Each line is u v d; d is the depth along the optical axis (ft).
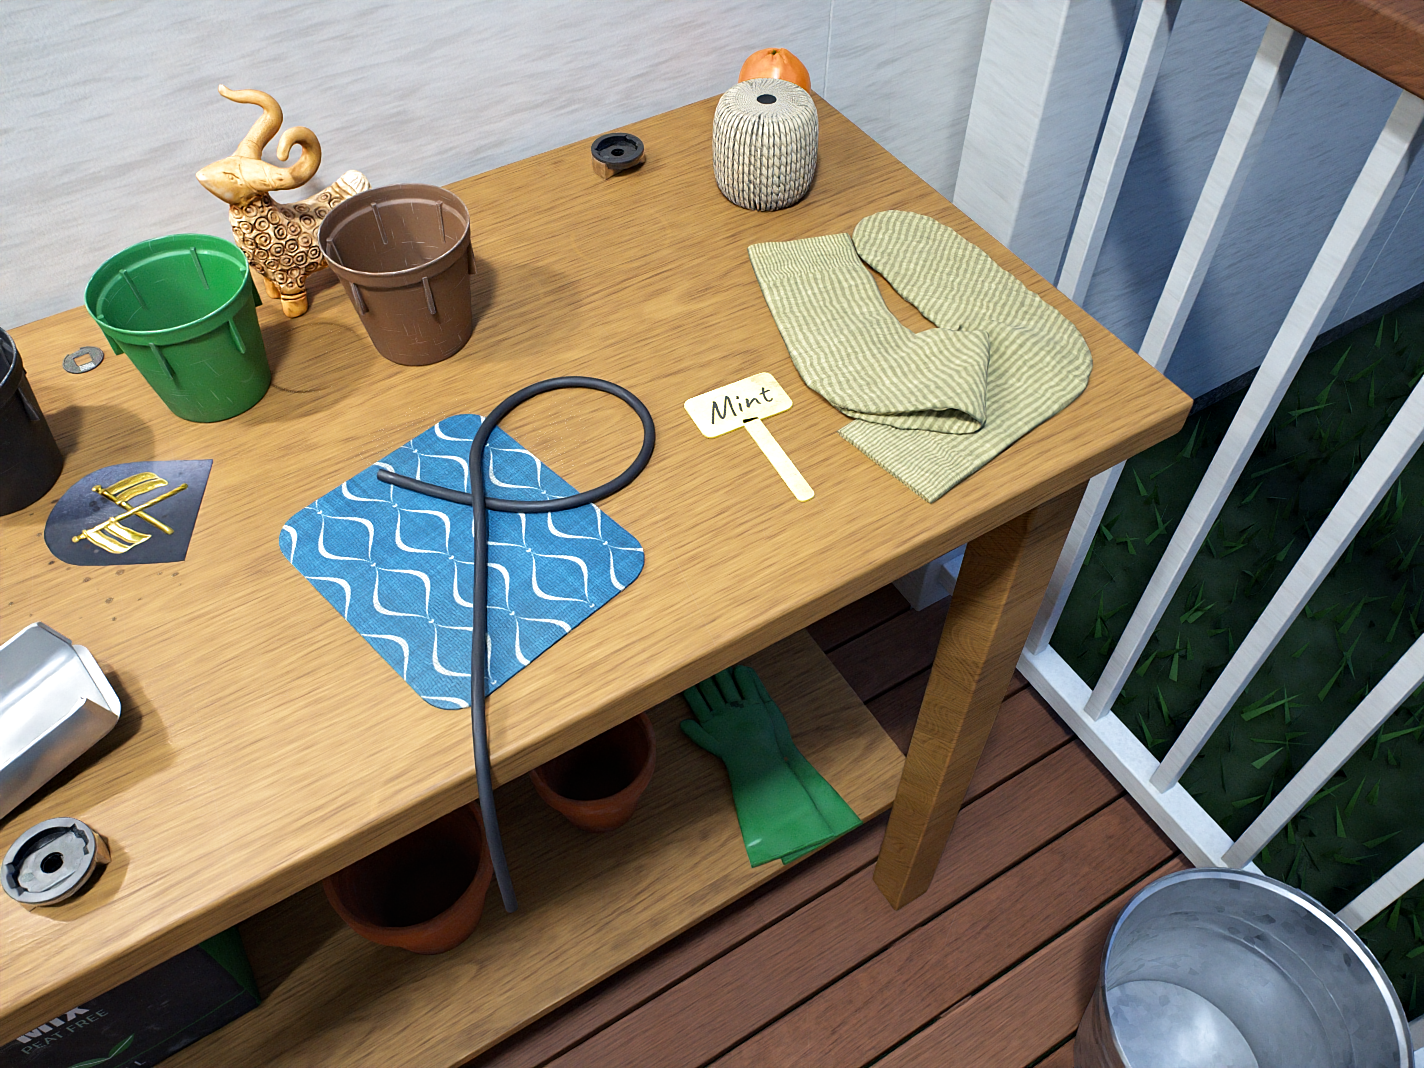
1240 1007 4.121
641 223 2.659
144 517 2.101
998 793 4.786
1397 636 5.441
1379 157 2.591
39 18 2.123
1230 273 5.429
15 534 2.084
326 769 1.783
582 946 3.683
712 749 4.076
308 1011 3.561
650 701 1.932
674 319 2.445
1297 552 5.762
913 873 4.184
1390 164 2.575
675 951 4.382
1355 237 2.726
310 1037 3.513
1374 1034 3.510
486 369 2.351
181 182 2.475
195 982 3.242
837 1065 4.122
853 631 5.302
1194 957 4.105
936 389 2.203
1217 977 4.125
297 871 1.708
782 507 2.113
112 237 2.478
